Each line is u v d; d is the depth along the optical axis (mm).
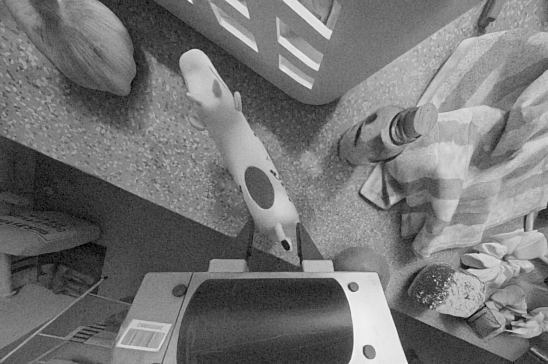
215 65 143
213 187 180
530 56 149
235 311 62
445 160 156
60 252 919
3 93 132
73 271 1020
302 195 197
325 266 120
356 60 80
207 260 1144
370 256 180
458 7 51
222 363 58
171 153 163
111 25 110
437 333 1104
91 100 140
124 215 962
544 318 341
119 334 68
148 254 1069
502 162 195
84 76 113
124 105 144
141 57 135
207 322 59
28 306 942
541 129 164
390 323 87
